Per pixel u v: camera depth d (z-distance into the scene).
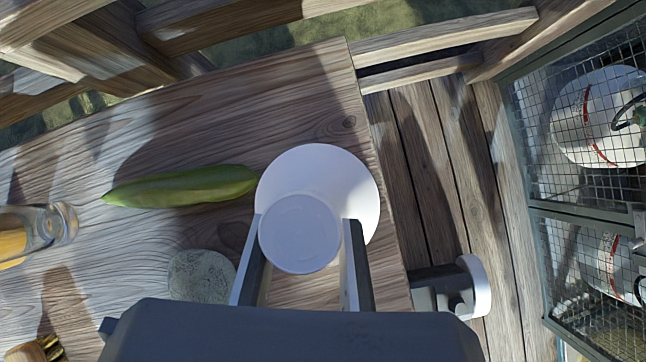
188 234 0.335
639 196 1.056
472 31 0.638
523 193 1.112
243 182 0.296
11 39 0.195
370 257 0.329
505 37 0.783
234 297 0.107
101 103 1.174
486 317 1.121
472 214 1.119
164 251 0.336
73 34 0.256
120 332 0.085
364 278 0.119
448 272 0.974
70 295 0.342
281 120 0.331
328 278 0.331
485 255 1.119
